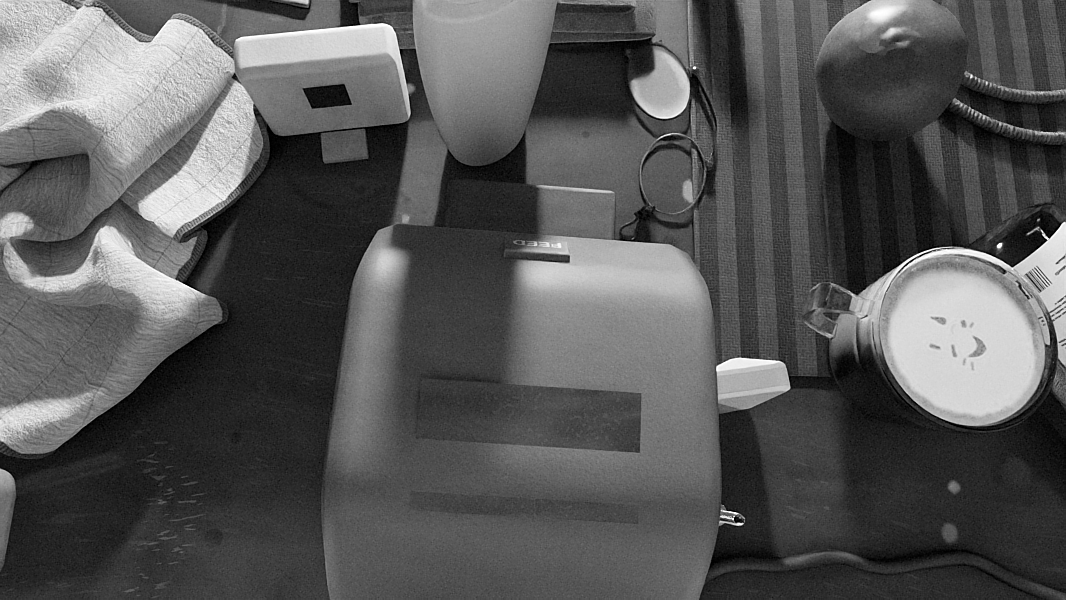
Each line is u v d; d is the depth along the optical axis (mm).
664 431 223
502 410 220
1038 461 365
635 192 386
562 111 394
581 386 226
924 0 339
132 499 337
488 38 261
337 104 353
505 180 383
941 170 396
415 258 244
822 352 369
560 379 227
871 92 341
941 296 311
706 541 220
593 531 216
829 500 355
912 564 343
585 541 217
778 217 385
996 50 415
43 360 344
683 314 238
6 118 359
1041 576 352
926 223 389
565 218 327
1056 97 403
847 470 359
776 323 371
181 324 331
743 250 379
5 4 379
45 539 331
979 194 394
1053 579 352
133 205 353
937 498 358
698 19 409
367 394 221
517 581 225
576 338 232
